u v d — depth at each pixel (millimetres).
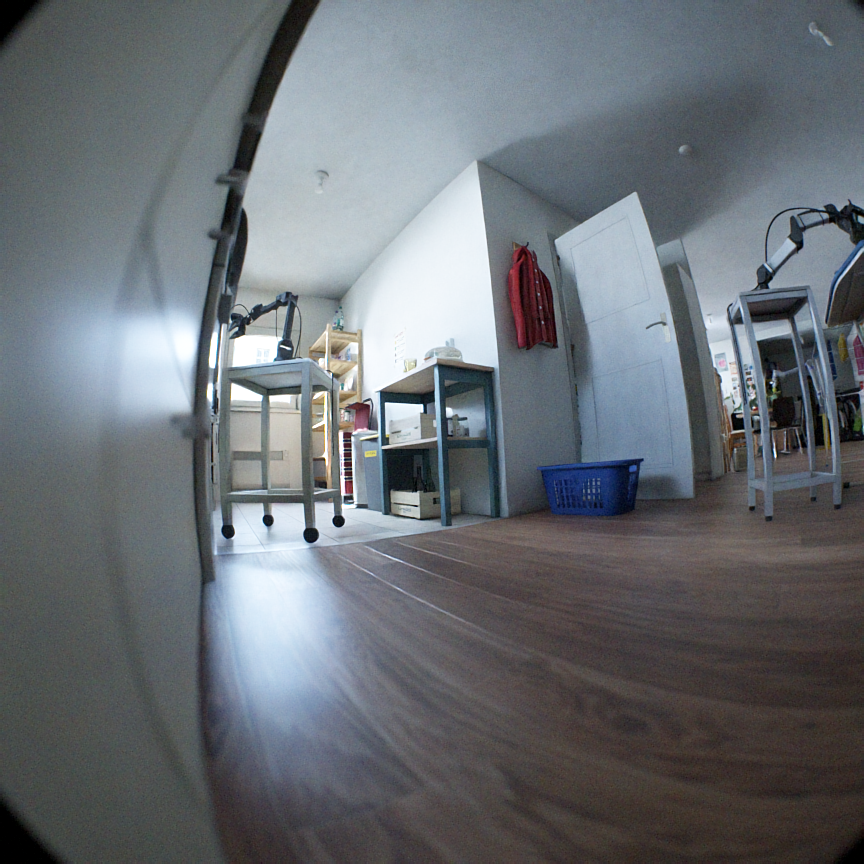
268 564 1070
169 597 202
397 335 3185
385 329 3395
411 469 2716
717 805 119
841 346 1452
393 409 3199
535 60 1402
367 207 2823
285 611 685
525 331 2177
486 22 1151
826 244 2400
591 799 186
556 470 1937
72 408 67
